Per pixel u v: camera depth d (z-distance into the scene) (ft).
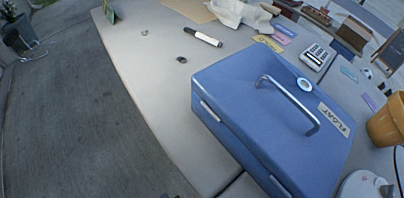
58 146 2.777
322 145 0.555
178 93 1.024
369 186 0.633
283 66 0.815
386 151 0.864
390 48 5.394
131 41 1.322
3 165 2.117
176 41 1.353
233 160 0.803
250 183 0.736
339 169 0.494
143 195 2.551
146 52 1.240
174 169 2.916
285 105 0.658
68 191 2.291
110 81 4.022
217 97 0.649
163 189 2.668
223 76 0.721
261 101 0.658
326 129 0.602
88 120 3.276
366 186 0.637
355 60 6.334
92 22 5.996
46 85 3.719
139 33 1.405
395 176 0.730
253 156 0.607
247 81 0.718
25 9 6.019
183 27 1.507
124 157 2.922
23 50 4.723
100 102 3.602
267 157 0.525
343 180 0.733
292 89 0.720
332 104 0.693
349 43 4.218
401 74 6.957
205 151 0.821
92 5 7.284
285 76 0.769
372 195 0.583
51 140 2.817
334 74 1.347
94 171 2.646
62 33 5.472
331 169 0.495
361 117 1.054
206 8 1.838
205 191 0.701
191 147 0.827
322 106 0.676
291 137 0.569
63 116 3.229
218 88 0.677
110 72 4.216
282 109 0.644
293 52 1.454
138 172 2.791
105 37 1.352
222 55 1.287
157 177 2.786
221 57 1.270
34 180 2.198
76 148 2.843
